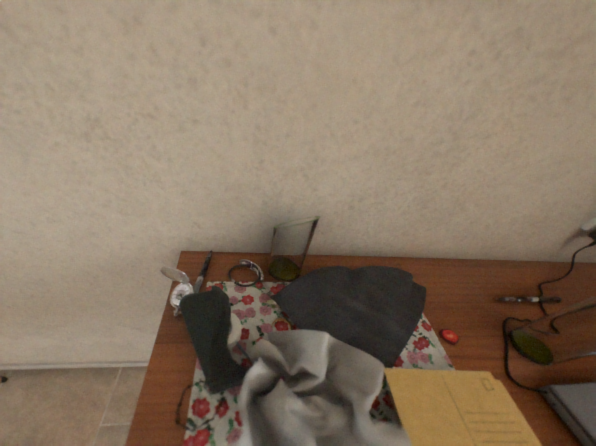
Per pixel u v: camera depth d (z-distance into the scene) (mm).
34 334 712
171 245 422
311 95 246
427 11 201
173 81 231
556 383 325
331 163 309
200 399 268
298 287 368
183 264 409
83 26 198
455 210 387
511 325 388
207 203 351
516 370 332
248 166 307
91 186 319
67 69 220
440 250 473
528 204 385
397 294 400
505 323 385
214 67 224
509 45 221
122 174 307
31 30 198
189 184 324
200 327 271
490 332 374
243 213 370
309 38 211
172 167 303
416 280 439
